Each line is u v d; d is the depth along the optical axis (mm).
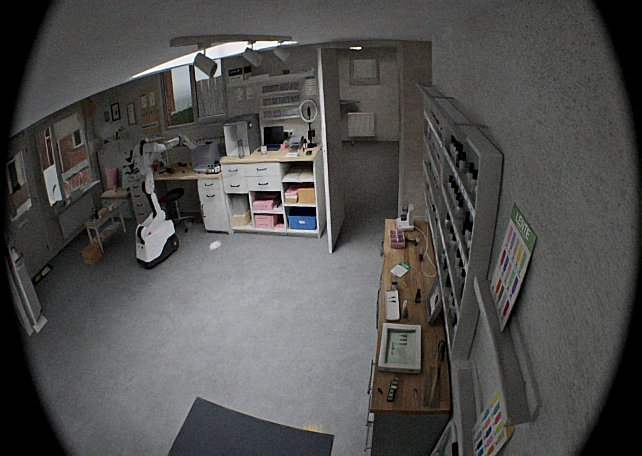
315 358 2480
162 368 2343
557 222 406
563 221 383
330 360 2449
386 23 1412
